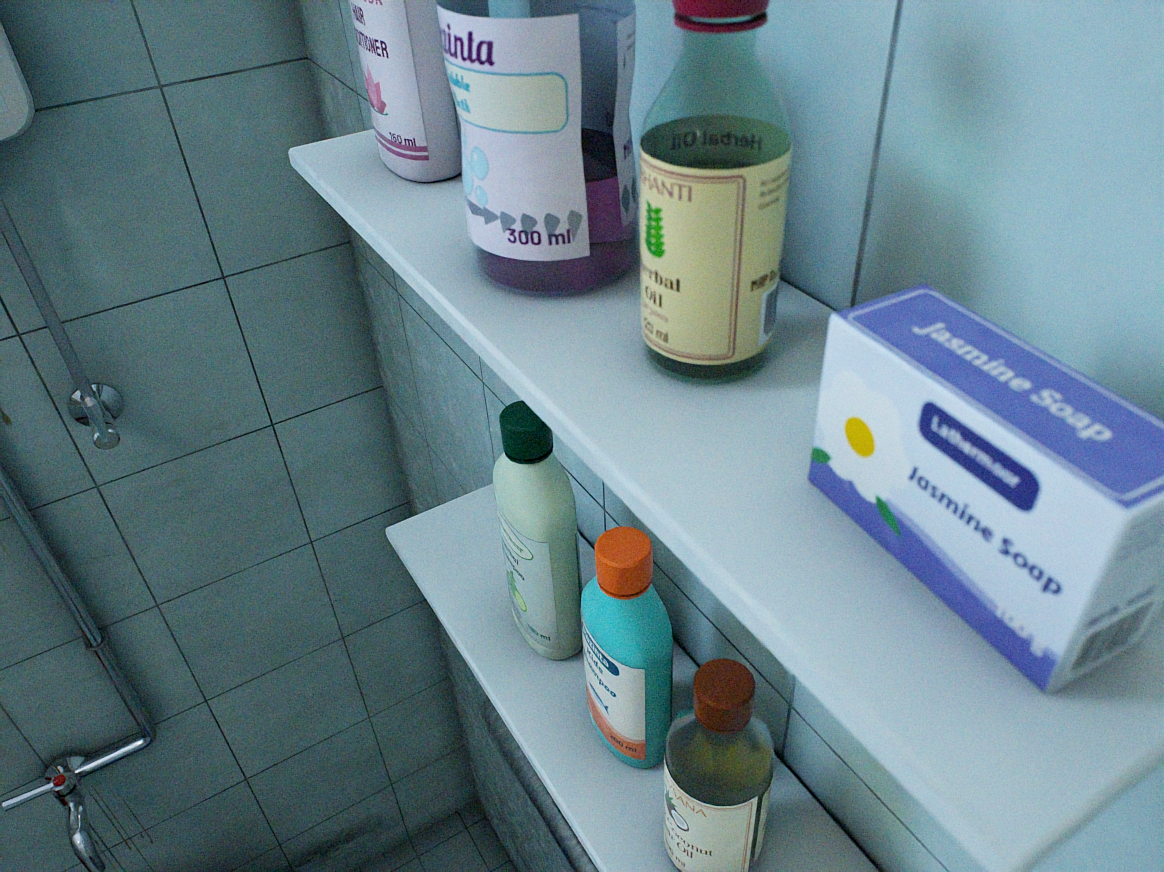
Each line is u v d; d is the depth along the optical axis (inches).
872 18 11.75
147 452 40.33
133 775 49.60
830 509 10.62
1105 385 10.77
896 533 9.75
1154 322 9.98
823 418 10.29
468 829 67.33
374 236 17.14
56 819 48.32
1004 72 10.44
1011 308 11.52
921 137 11.76
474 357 30.96
